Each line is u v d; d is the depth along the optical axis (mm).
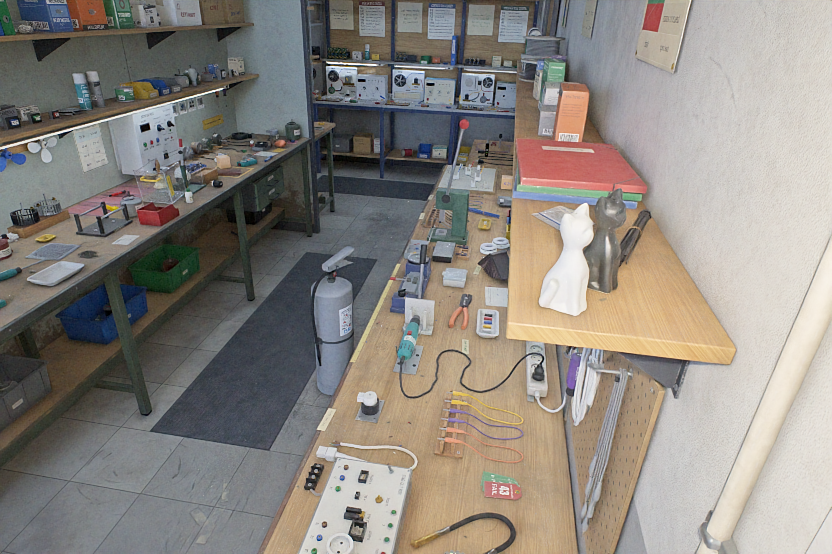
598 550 895
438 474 1259
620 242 681
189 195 2820
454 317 1869
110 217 2622
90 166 2861
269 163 3577
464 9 5793
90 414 2589
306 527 1121
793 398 400
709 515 502
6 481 2220
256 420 2581
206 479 2260
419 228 2643
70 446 2402
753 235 501
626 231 736
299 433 2518
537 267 653
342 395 1502
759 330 472
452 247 2428
